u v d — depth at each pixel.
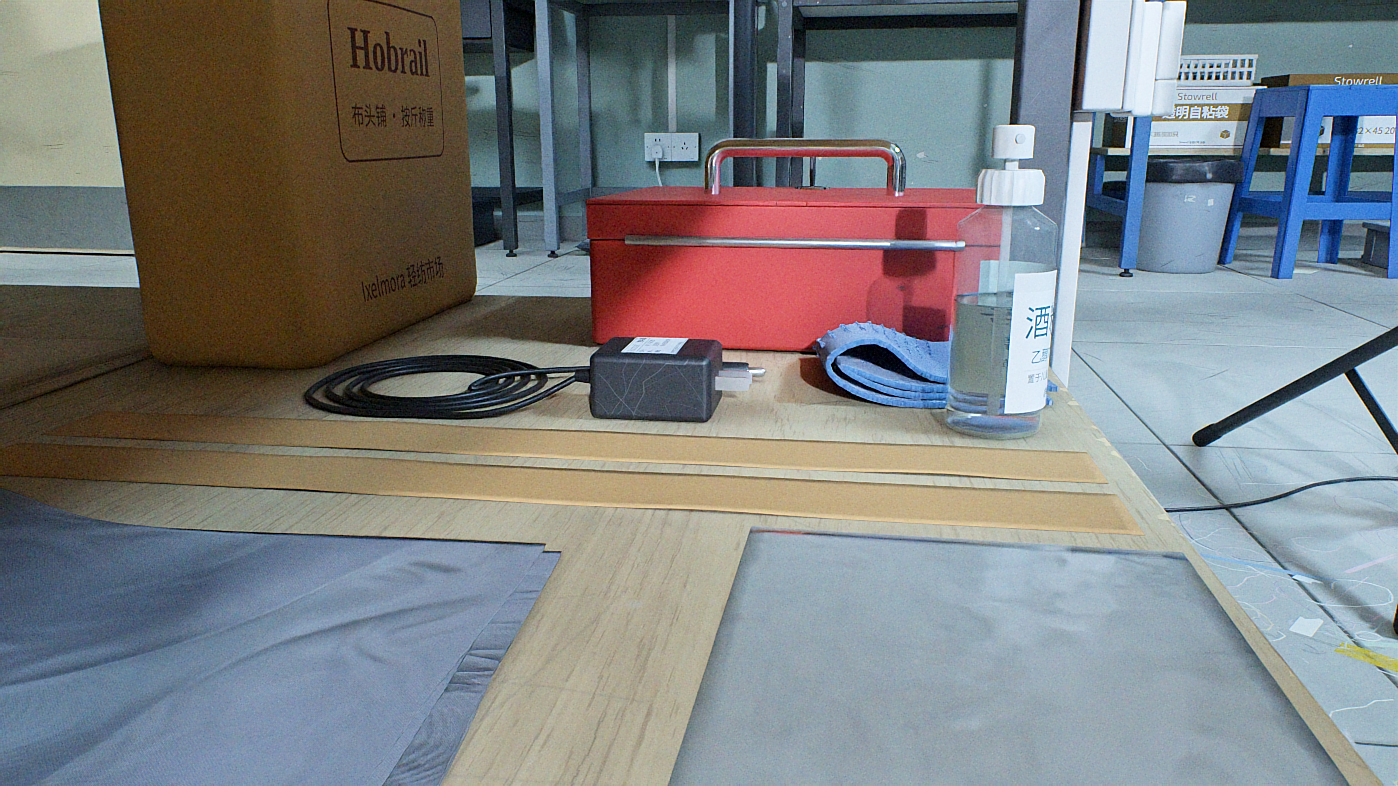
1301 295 2.221
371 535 0.343
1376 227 2.645
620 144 3.255
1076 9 0.721
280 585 0.294
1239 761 0.219
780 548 0.331
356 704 0.232
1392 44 2.860
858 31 3.062
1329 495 1.008
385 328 0.666
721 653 0.265
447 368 0.574
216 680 0.243
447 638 0.262
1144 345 1.713
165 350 0.587
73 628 0.271
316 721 0.225
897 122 3.112
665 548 0.332
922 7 2.788
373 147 0.636
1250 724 0.233
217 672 0.247
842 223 0.592
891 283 0.596
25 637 0.266
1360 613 0.764
